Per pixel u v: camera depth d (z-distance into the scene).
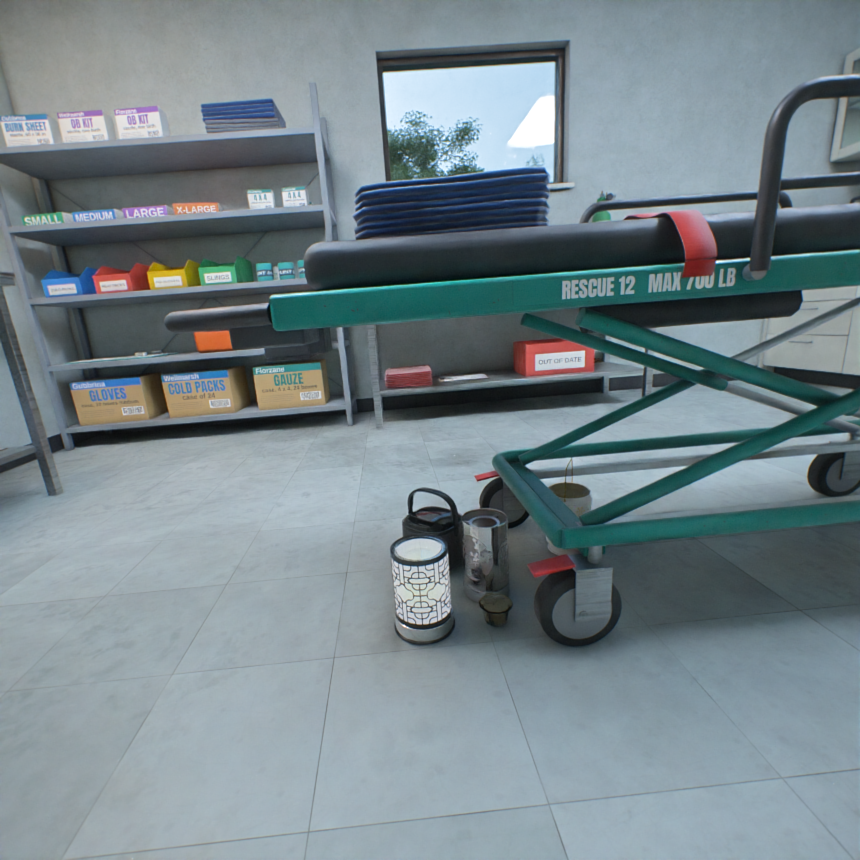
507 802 0.578
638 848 0.519
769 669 0.753
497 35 2.732
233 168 2.835
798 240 0.695
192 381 2.785
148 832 0.575
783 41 2.828
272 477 1.957
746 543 1.141
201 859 0.540
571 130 2.889
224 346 2.725
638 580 1.022
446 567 0.865
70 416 2.944
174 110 2.736
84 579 1.217
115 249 2.916
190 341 3.092
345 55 2.713
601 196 2.806
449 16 2.693
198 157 2.625
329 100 2.769
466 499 1.554
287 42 2.679
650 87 2.852
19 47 2.610
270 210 2.508
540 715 0.699
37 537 1.518
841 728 0.642
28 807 0.618
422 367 2.929
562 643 0.829
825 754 0.608
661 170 2.982
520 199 0.698
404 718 0.712
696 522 0.787
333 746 0.674
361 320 0.647
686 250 0.641
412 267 0.672
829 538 1.135
